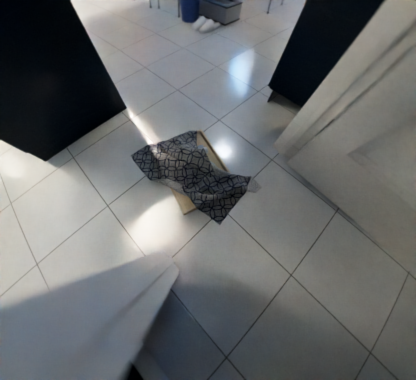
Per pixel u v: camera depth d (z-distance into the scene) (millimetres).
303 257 605
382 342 495
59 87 597
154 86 976
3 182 737
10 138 590
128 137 825
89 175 743
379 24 284
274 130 836
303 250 614
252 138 816
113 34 1259
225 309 545
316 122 546
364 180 507
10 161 783
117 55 1125
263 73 1021
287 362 485
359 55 347
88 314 141
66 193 710
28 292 560
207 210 673
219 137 819
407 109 320
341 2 434
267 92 949
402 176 412
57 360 94
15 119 561
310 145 585
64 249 619
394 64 315
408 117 327
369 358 480
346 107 451
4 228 650
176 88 966
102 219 664
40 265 596
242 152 784
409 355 475
